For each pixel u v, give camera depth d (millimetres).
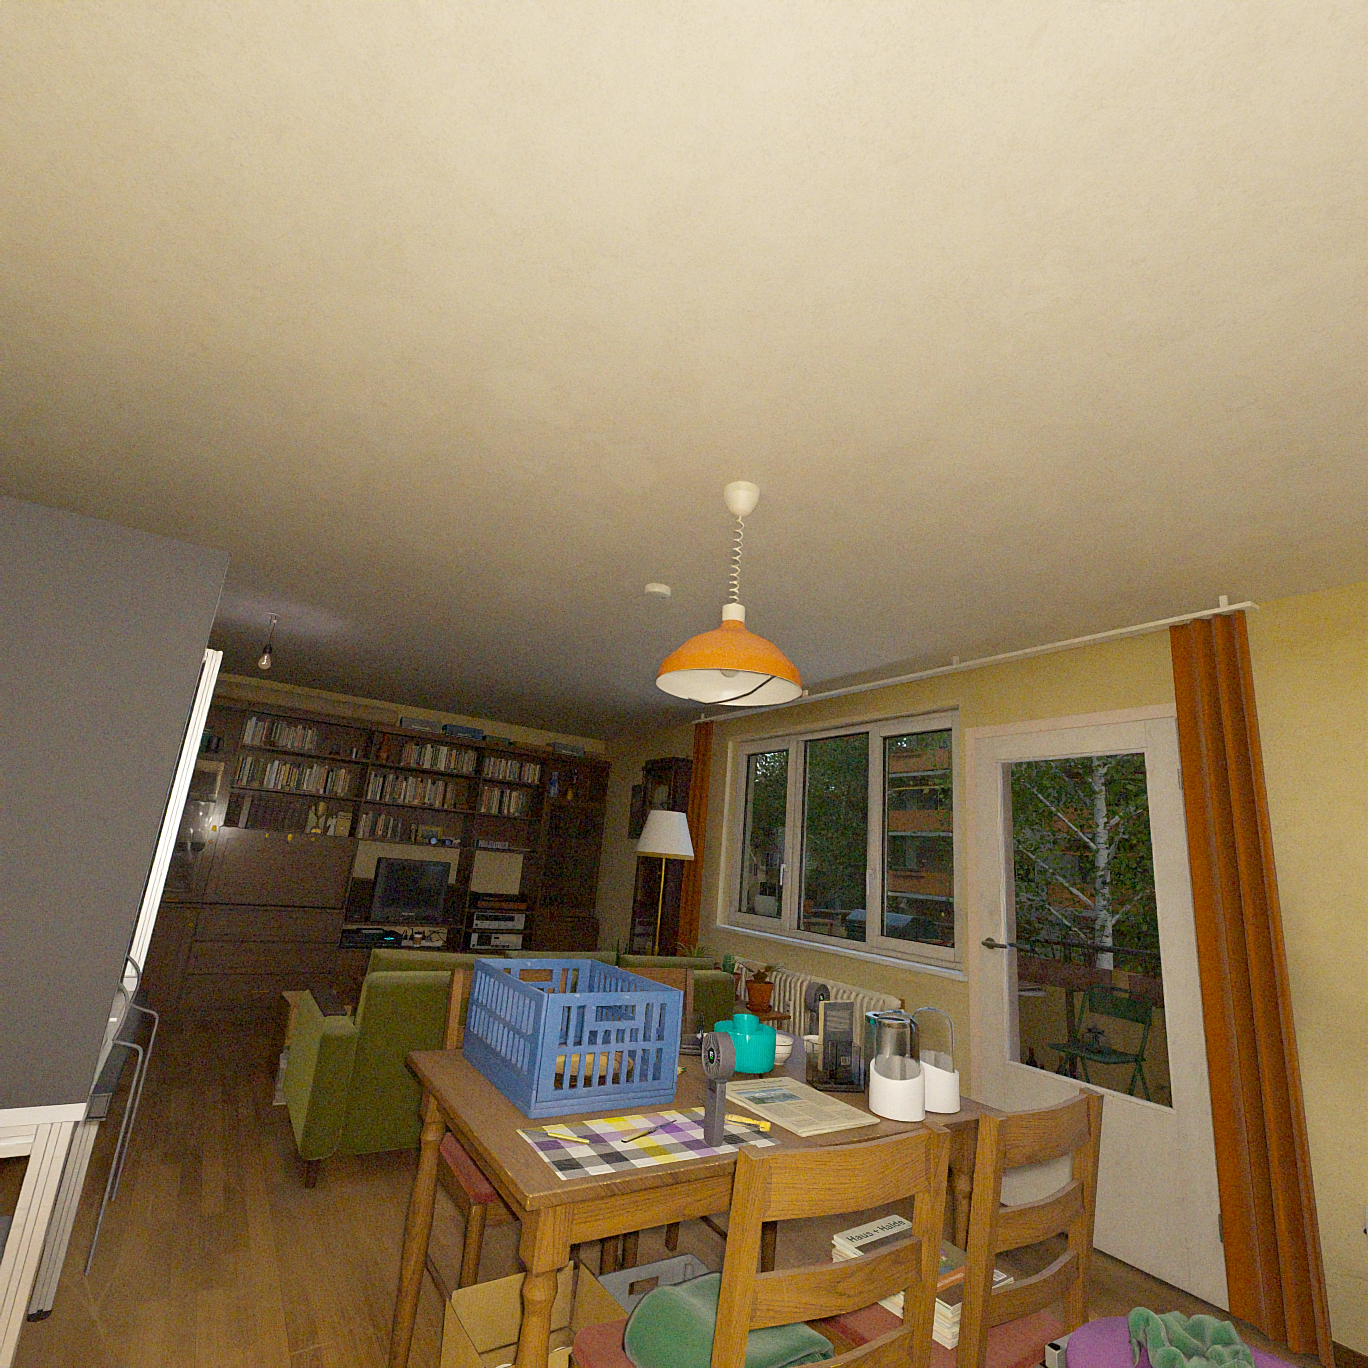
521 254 1390
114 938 1261
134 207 1360
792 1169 989
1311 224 1193
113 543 1355
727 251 1343
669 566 2791
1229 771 2466
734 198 1235
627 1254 1934
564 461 2110
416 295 1518
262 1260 2157
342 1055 2696
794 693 2085
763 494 2197
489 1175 1397
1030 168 1141
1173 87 1011
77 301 1623
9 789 1219
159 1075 3637
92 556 1334
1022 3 930
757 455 1994
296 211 1337
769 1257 2173
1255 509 2047
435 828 5963
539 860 6141
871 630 3309
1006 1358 1270
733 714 5036
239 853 5014
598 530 2536
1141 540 2277
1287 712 2522
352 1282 2089
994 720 3496
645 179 1215
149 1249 2163
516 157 1196
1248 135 1065
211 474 2374
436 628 3861
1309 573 2398
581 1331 1242
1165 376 1563
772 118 1099
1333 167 1099
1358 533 2126
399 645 4263
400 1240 2329
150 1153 2783
